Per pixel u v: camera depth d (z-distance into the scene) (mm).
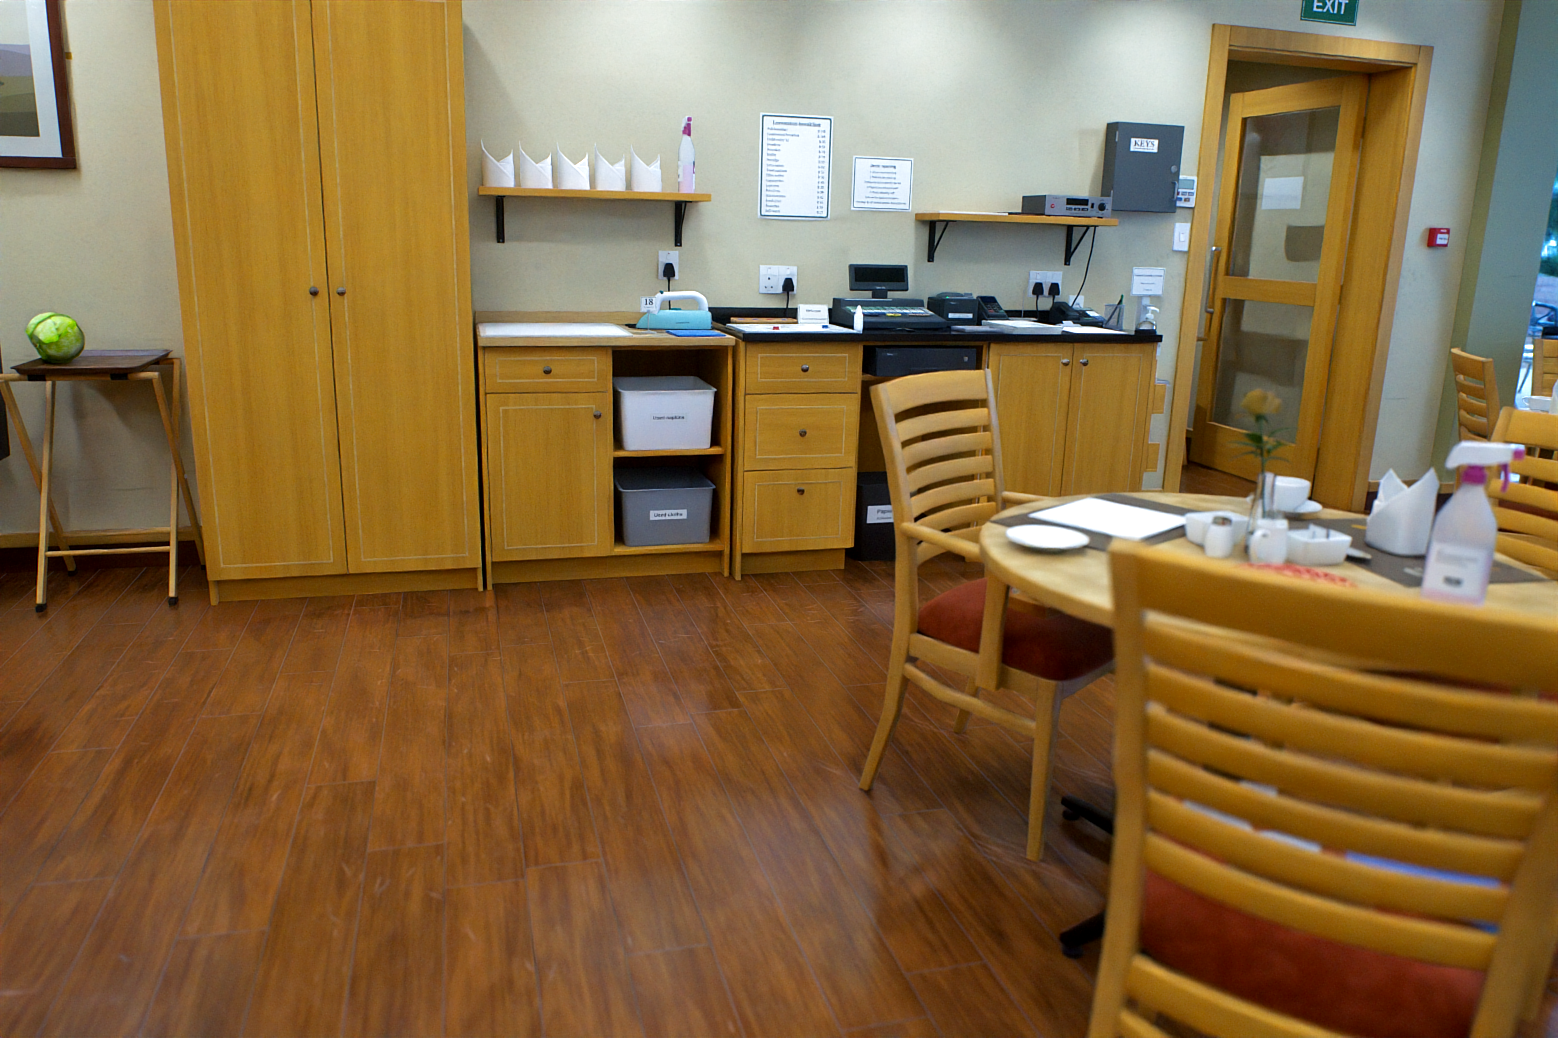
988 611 2284
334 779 2617
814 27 4330
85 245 3863
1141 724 1268
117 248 3892
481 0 4001
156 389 3606
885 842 2414
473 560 3947
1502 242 5320
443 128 3574
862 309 4354
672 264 4382
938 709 3103
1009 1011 1889
